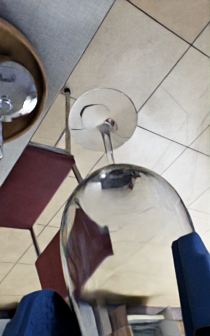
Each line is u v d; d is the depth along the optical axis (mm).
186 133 1879
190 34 1442
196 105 1745
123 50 1413
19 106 501
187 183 2234
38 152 1066
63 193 1982
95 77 1470
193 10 1369
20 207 1225
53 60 566
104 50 1390
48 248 1175
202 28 1437
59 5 507
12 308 2902
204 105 1760
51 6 505
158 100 1655
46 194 1210
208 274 113
